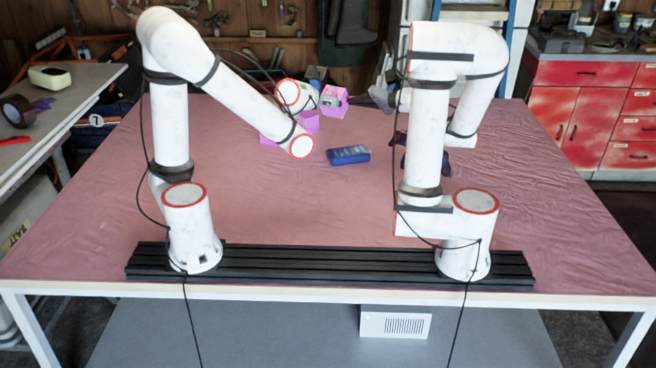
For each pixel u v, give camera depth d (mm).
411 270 1293
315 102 1417
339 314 2061
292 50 3508
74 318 2328
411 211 1177
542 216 1556
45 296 1894
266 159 1854
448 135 1420
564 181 1728
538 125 2098
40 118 1848
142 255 1350
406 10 2613
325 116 2171
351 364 1855
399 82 1558
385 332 1941
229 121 2128
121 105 2929
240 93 1115
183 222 1195
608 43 2890
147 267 1301
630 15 3045
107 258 1389
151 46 1039
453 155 1881
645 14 3270
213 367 1844
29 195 1837
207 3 3340
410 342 1941
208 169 1793
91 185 1704
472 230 1177
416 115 1127
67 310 2370
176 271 1280
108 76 2214
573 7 2833
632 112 3011
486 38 1042
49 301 1900
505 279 1266
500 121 2130
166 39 1015
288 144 1263
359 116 2171
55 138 1764
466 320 2034
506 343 1937
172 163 1263
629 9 3256
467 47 1043
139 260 1324
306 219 1542
